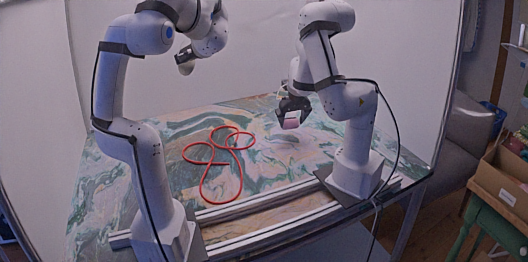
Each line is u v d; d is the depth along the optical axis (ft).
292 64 2.974
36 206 1.636
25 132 1.659
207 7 2.049
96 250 2.036
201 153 3.387
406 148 3.449
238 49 4.416
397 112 3.506
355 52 4.071
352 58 4.165
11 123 1.423
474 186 2.560
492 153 2.690
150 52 1.645
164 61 3.976
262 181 2.960
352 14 2.314
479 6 7.605
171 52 3.972
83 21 3.185
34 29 1.923
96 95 1.692
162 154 1.775
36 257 1.330
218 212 2.426
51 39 2.427
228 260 2.112
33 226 1.498
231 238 2.308
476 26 8.024
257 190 2.840
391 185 2.727
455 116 4.992
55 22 2.556
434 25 2.678
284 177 3.016
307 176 3.026
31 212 1.523
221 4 2.278
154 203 1.783
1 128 1.260
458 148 4.867
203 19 2.021
